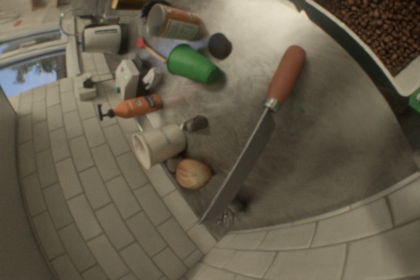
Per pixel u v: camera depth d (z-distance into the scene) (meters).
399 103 0.219
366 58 0.168
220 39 0.263
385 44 0.153
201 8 0.271
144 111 0.478
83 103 0.531
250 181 0.367
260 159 0.324
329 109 0.194
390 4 0.091
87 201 0.370
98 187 0.413
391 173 0.136
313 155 0.238
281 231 0.311
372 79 0.223
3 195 0.148
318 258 0.160
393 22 0.107
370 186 0.169
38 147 0.341
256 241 0.344
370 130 0.154
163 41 0.401
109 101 0.608
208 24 0.280
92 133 0.494
